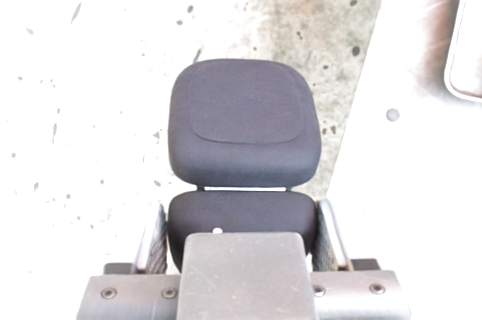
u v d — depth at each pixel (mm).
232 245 131
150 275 152
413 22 350
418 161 354
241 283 118
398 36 353
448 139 348
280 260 125
